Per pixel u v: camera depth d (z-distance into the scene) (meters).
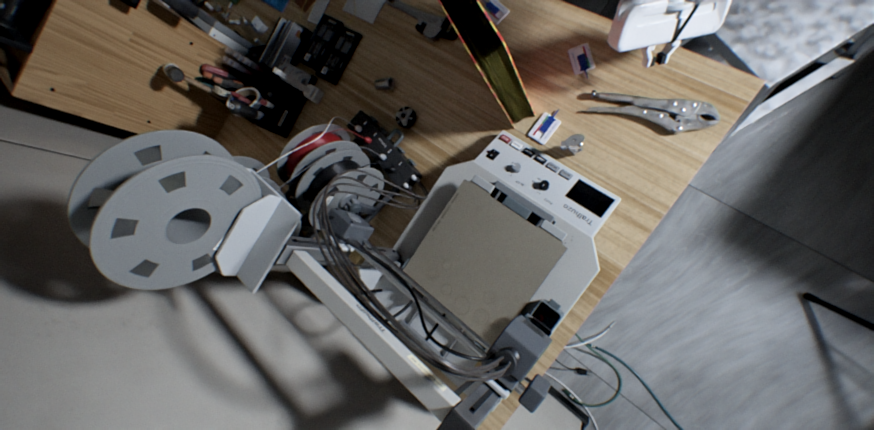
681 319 1.369
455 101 0.981
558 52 0.894
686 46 1.469
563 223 0.777
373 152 0.990
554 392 1.454
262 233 0.584
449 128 0.978
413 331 0.857
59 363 0.493
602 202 0.782
